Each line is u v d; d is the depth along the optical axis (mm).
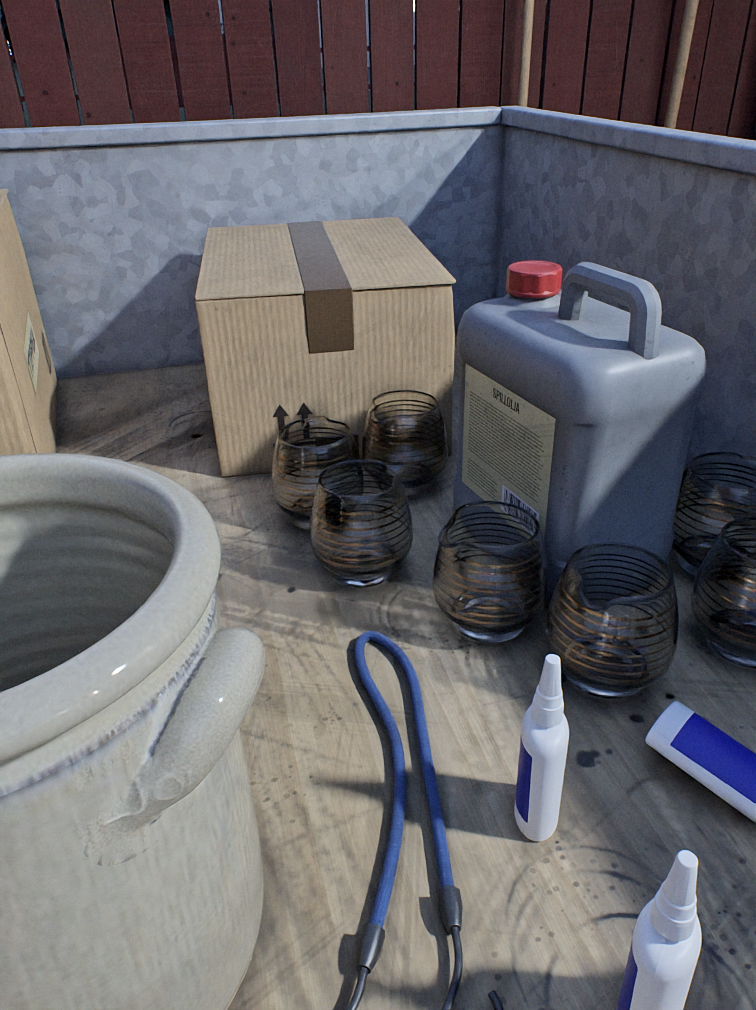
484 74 2050
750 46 2193
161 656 265
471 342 649
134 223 1059
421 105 2048
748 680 568
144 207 1052
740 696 554
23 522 392
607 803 480
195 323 1143
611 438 561
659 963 322
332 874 444
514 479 641
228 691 285
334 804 484
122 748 267
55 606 421
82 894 278
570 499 584
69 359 1124
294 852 457
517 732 530
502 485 661
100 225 1049
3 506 382
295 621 638
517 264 659
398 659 588
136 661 257
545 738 423
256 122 1030
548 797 438
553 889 433
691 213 748
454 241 1182
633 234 847
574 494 581
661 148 766
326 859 452
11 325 771
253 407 819
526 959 401
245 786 373
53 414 970
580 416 547
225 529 764
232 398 810
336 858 452
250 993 391
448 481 835
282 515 784
